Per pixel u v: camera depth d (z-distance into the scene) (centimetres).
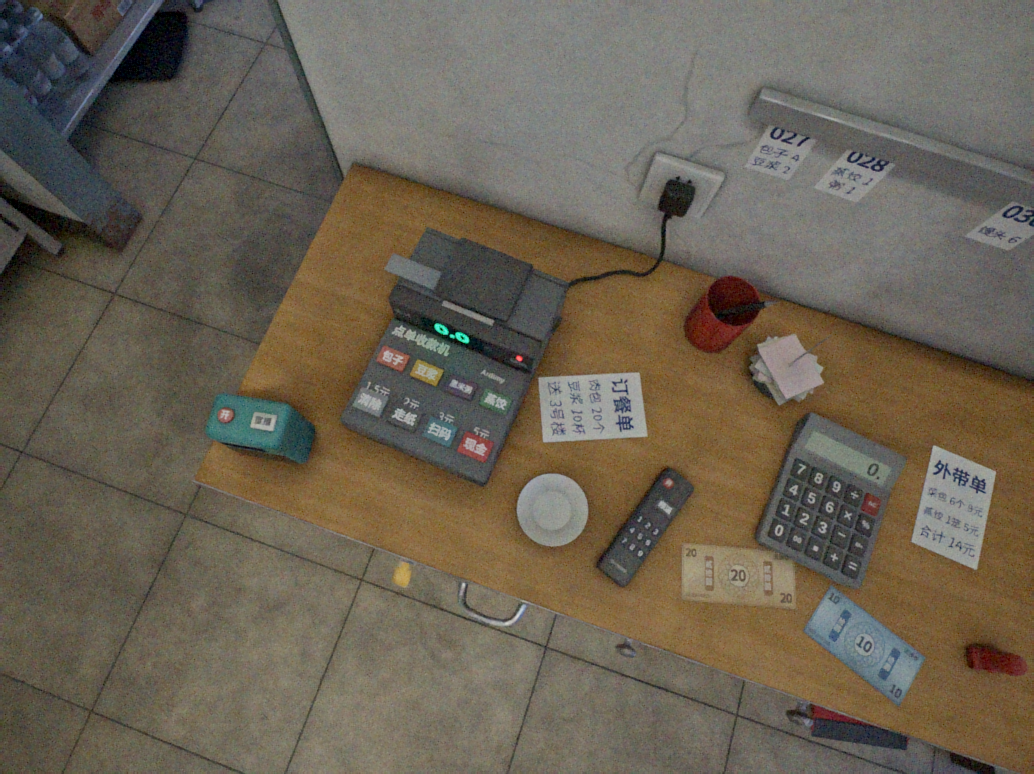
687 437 81.8
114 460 163.0
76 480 161.0
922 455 82.2
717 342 81.7
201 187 188.7
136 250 181.6
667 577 76.4
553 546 77.1
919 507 80.0
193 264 180.8
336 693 148.2
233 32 207.2
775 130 61.1
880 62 51.4
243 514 160.0
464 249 77.1
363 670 149.9
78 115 176.3
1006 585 77.4
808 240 75.6
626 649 96.3
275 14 69.3
